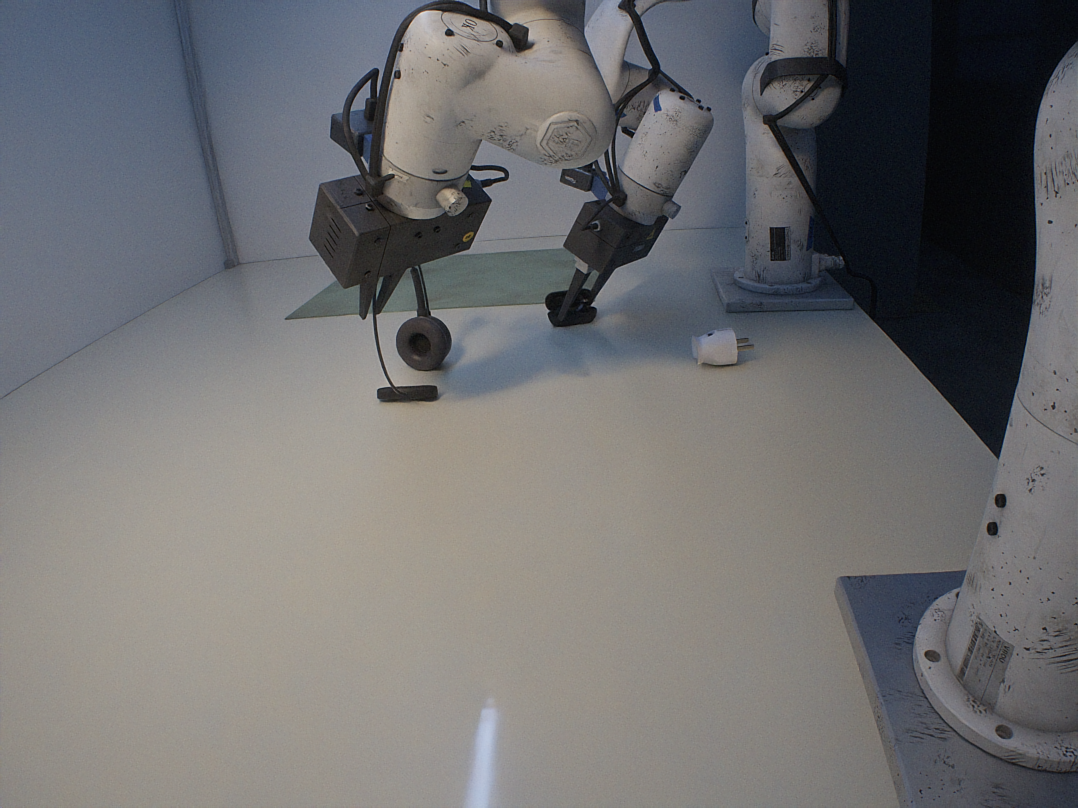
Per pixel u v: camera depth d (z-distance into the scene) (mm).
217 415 725
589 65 425
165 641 403
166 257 1272
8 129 855
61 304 996
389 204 487
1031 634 240
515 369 754
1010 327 2706
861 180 2669
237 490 572
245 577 460
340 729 335
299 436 656
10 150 865
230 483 584
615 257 760
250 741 330
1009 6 2764
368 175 466
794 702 321
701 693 335
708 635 372
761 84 727
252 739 331
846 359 692
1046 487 223
